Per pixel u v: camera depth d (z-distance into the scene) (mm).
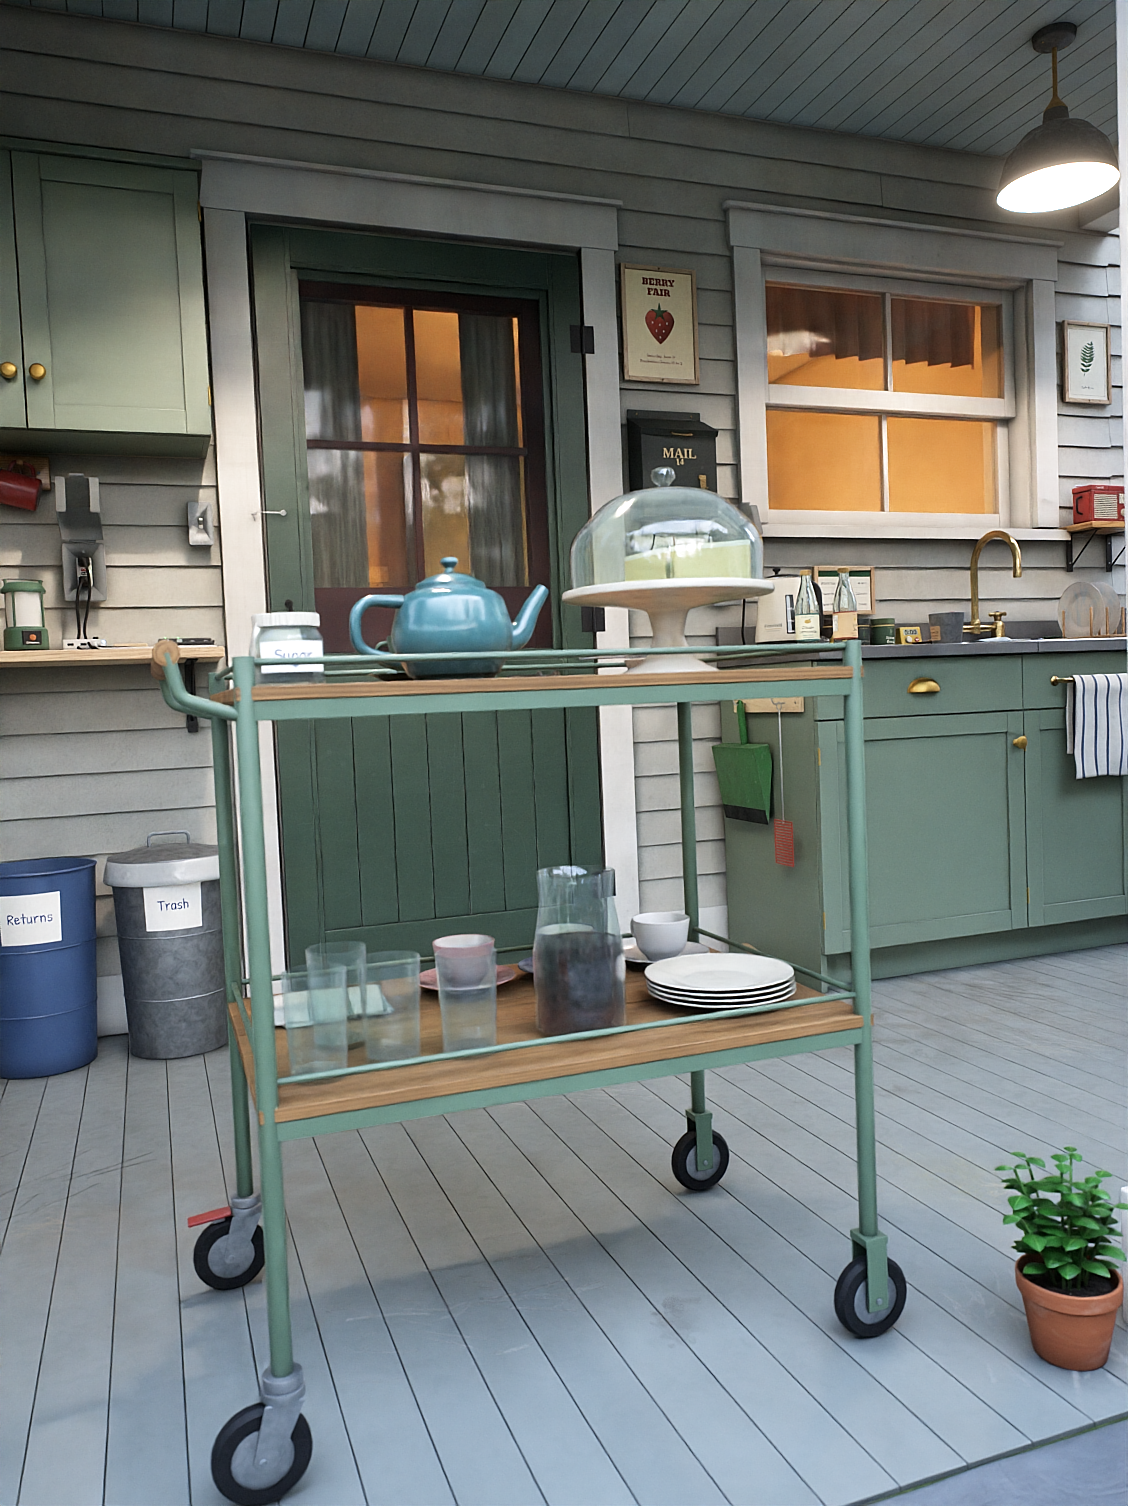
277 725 2910
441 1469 1174
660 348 3268
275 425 2885
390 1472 1172
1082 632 3522
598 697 1227
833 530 3445
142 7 2715
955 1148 1928
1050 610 3806
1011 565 3739
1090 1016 2644
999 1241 1602
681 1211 1736
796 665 2969
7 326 2469
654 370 3263
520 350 3311
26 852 2746
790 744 3018
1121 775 3253
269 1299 1127
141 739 2833
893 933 2992
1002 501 3836
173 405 2598
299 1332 1443
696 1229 1676
